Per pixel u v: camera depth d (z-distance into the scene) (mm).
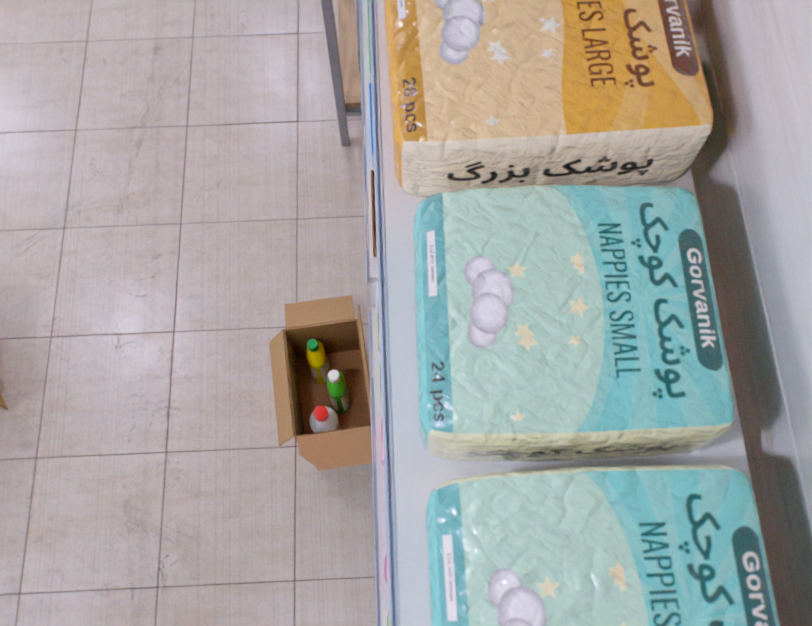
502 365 684
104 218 2932
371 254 1891
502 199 741
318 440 2373
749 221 806
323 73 3161
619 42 793
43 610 2453
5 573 2491
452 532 638
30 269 2859
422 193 837
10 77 3153
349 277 2850
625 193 746
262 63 3178
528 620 611
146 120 3083
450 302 707
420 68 784
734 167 838
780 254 744
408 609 716
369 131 2013
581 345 689
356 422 2654
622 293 708
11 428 2654
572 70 780
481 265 717
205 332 2774
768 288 771
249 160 3020
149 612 2451
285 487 2586
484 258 720
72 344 2758
